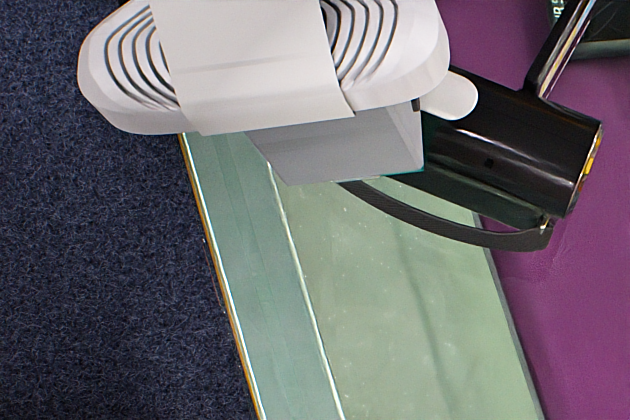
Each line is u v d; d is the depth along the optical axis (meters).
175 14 0.341
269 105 0.355
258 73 0.348
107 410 1.490
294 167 0.438
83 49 0.358
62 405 1.485
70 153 1.554
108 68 0.354
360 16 0.349
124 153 1.563
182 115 0.358
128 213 1.547
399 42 0.346
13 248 1.519
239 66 0.347
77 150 1.556
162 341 1.517
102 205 1.545
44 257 1.521
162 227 1.548
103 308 1.517
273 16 0.341
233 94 0.351
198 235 1.552
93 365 1.500
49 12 1.592
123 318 1.517
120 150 1.563
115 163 1.559
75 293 1.516
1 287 1.507
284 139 0.418
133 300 1.524
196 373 1.514
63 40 1.586
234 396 1.513
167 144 1.573
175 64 0.347
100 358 1.503
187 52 0.346
